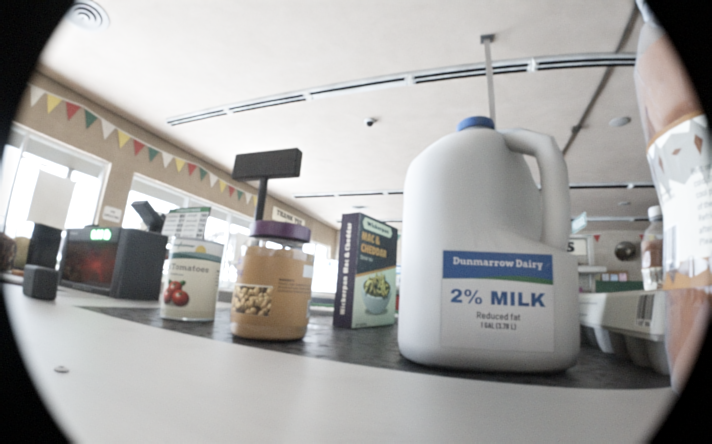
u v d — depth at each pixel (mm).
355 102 3838
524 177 316
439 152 278
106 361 136
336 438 90
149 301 621
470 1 2311
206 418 94
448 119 4054
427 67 3132
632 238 8713
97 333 193
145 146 4800
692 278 96
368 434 95
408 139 4666
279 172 930
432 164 275
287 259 326
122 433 74
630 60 2489
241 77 3466
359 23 2640
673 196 111
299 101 3721
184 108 4151
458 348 235
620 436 87
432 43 2804
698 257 95
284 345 301
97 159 4107
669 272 111
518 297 235
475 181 267
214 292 431
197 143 5250
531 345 226
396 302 855
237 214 6990
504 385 158
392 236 604
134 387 110
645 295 239
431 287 251
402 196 7388
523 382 209
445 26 2592
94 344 163
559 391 146
